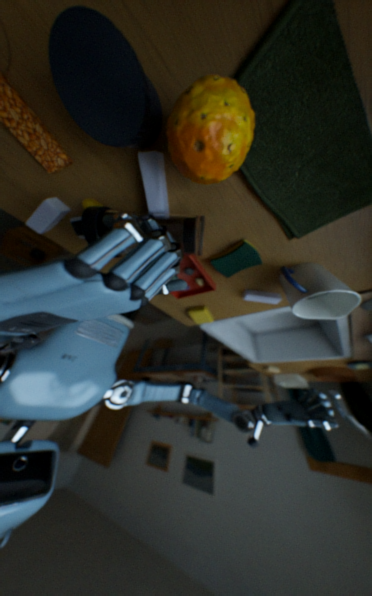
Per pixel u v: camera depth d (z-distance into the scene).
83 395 0.418
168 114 0.187
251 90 0.162
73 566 1.126
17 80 0.177
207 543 1.271
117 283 0.108
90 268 0.095
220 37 0.146
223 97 0.114
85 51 0.121
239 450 1.578
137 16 0.142
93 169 0.238
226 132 0.124
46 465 0.319
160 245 0.126
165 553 1.302
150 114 0.160
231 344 0.741
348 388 1.426
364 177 0.207
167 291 0.182
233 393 1.952
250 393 1.899
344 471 1.185
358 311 0.436
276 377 1.094
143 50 0.155
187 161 0.144
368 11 0.131
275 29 0.135
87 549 1.269
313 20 0.131
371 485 1.100
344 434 1.320
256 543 1.161
